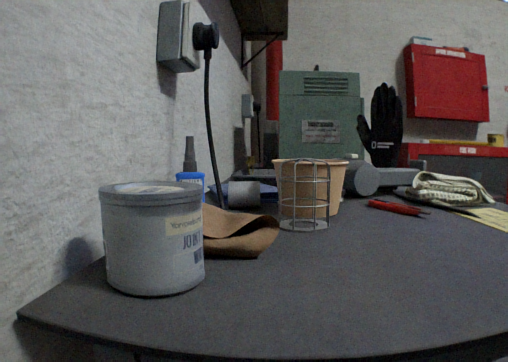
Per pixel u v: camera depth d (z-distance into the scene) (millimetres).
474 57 1596
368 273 258
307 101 1057
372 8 1765
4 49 166
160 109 482
